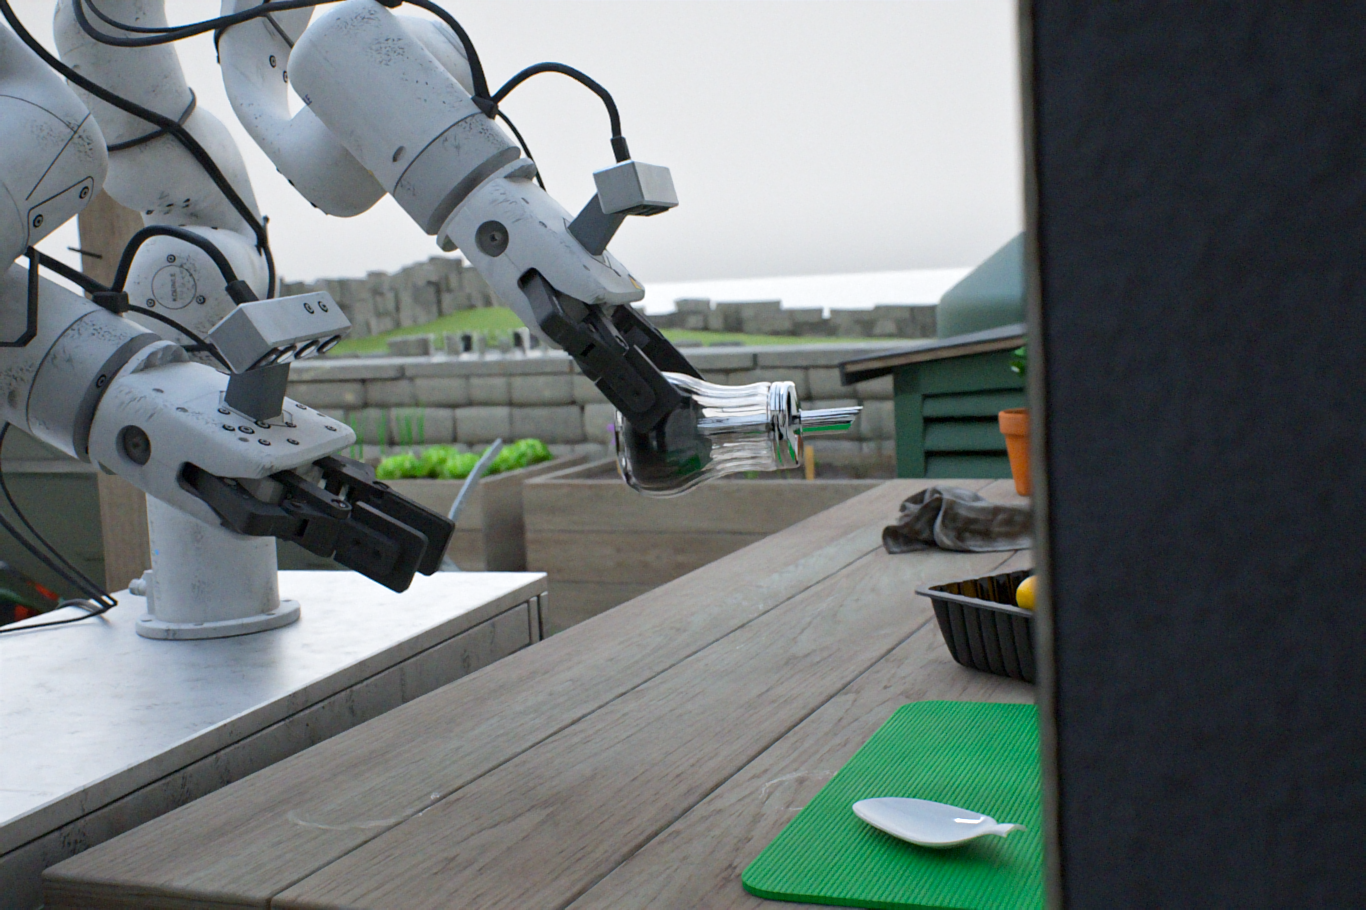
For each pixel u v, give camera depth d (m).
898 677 1.137
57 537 4.160
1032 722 0.994
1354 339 0.283
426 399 6.507
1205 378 0.293
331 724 1.141
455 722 1.080
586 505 5.381
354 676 1.167
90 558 4.255
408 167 0.967
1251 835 0.298
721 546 5.210
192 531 1.279
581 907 0.748
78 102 0.854
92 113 1.263
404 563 0.818
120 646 1.261
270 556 1.320
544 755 0.993
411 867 0.811
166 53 1.279
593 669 1.208
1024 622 1.081
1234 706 0.297
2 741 0.999
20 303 0.845
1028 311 0.304
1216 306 0.291
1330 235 0.283
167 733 0.998
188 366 0.871
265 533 0.793
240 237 1.354
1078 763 0.309
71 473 3.675
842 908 0.731
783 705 1.079
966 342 2.490
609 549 5.365
